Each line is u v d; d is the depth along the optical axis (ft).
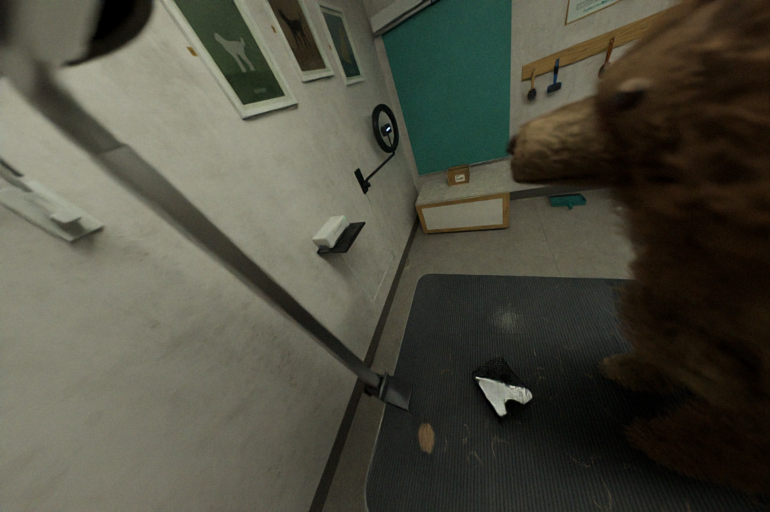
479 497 1.138
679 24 0.314
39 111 0.459
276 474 2.560
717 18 0.279
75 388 1.372
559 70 4.893
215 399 2.049
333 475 3.397
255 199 2.513
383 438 1.482
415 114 6.487
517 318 1.781
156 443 1.681
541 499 1.065
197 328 1.954
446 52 5.277
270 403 2.541
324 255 3.513
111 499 1.474
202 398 1.959
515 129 5.957
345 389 3.810
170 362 1.779
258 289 0.850
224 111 2.261
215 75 2.150
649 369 1.121
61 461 1.314
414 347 1.907
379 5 5.147
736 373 0.532
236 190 2.326
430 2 4.715
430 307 2.172
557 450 1.166
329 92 3.864
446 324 1.967
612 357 1.339
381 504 1.246
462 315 1.979
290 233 2.932
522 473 1.149
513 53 4.951
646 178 0.375
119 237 1.570
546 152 0.468
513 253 5.562
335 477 3.384
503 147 6.307
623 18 4.131
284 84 2.920
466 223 6.622
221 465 2.063
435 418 1.464
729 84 0.266
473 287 2.172
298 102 3.190
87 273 1.437
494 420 1.350
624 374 1.231
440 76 5.645
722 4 0.284
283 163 2.892
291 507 2.716
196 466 1.894
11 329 1.200
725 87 0.270
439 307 2.134
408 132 6.929
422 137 6.890
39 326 1.275
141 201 0.609
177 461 1.785
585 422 1.207
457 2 4.654
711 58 0.277
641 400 1.196
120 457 1.519
